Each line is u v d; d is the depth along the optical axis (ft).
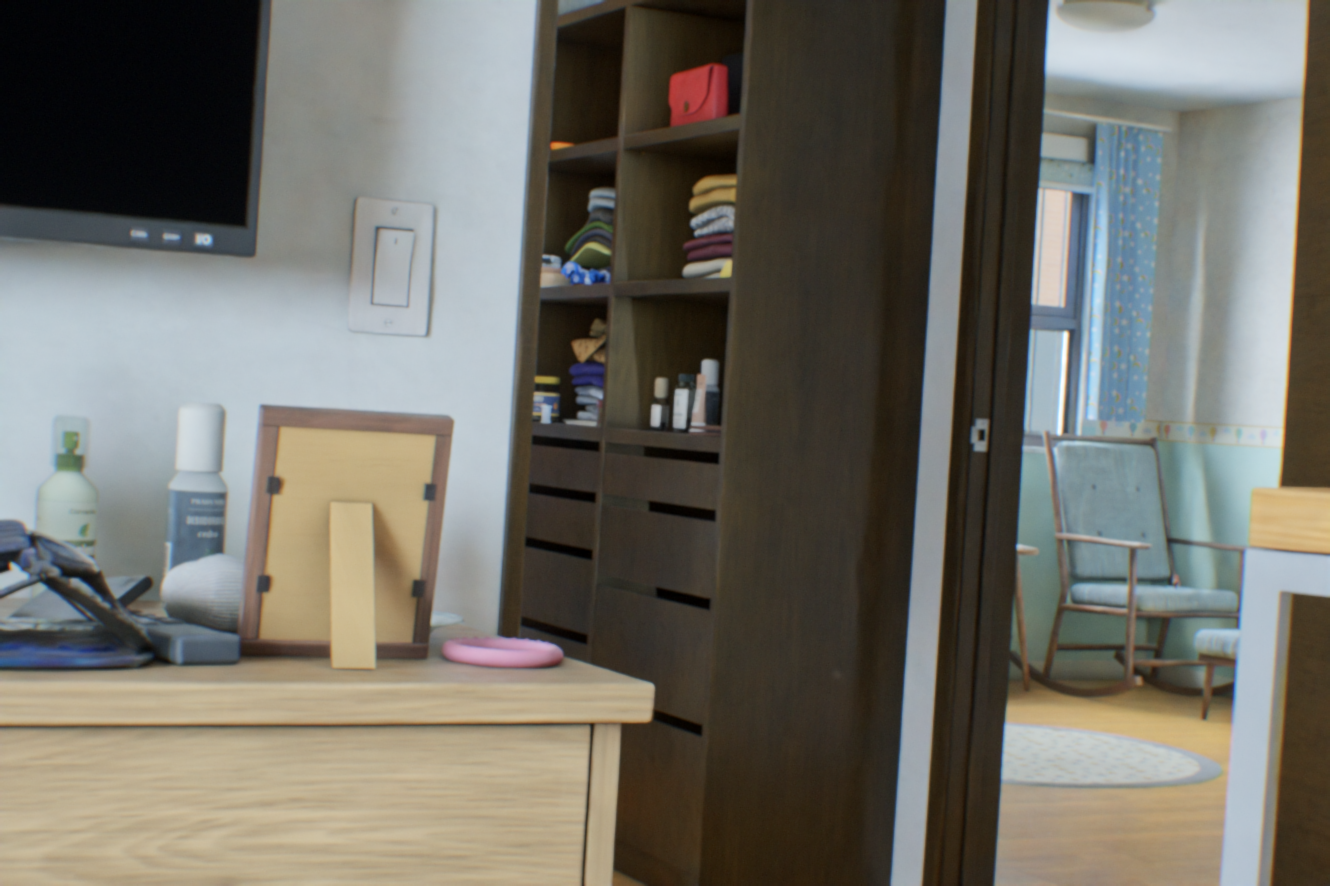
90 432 6.035
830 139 15.017
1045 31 15.002
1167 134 30.993
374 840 4.714
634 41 16.430
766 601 14.942
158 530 6.128
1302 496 4.240
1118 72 28.022
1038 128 15.006
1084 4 23.133
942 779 14.914
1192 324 30.629
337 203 6.314
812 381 15.029
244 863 4.592
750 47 14.724
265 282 6.232
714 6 16.257
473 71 6.478
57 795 4.418
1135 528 29.577
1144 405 30.464
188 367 6.146
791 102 14.875
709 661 14.814
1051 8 24.083
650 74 16.497
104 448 6.053
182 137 5.664
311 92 6.268
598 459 16.539
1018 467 15.041
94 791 4.450
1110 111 30.546
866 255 15.176
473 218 6.496
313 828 4.654
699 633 14.975
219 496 5.831
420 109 6.411
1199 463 30.362
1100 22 23.287
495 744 4.827
